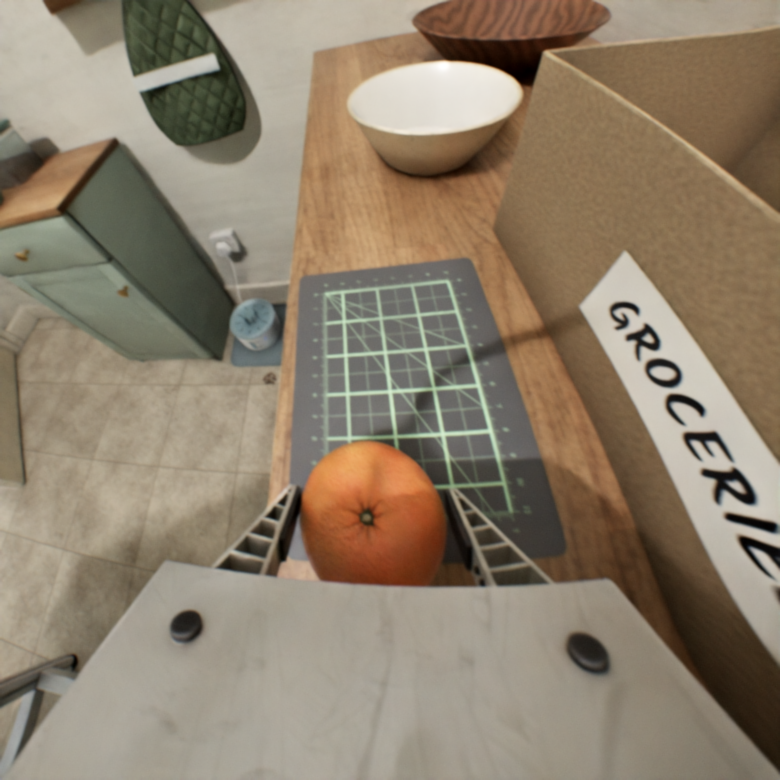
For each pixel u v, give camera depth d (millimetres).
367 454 126
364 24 590
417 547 101
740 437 74
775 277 64
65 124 773
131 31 568
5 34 595
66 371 1392
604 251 128
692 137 173
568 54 141
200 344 1115
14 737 539
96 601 808
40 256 732
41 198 648
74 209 652
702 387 87
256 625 52
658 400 105
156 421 1152
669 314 98
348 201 300
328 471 125
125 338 1101
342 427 175
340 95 459
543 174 164
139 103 731
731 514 75
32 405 1310
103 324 1021
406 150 255
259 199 961
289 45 627
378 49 560
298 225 294
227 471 993
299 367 203
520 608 50
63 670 630
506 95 260
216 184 922
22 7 557
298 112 742
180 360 1302
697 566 86
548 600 50
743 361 73
